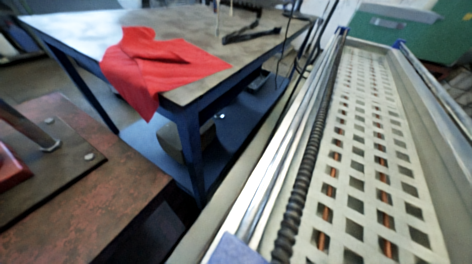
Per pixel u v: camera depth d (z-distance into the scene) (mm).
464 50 1643
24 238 260
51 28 451
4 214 267
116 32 486
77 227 278
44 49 1778
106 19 570
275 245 110
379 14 819
